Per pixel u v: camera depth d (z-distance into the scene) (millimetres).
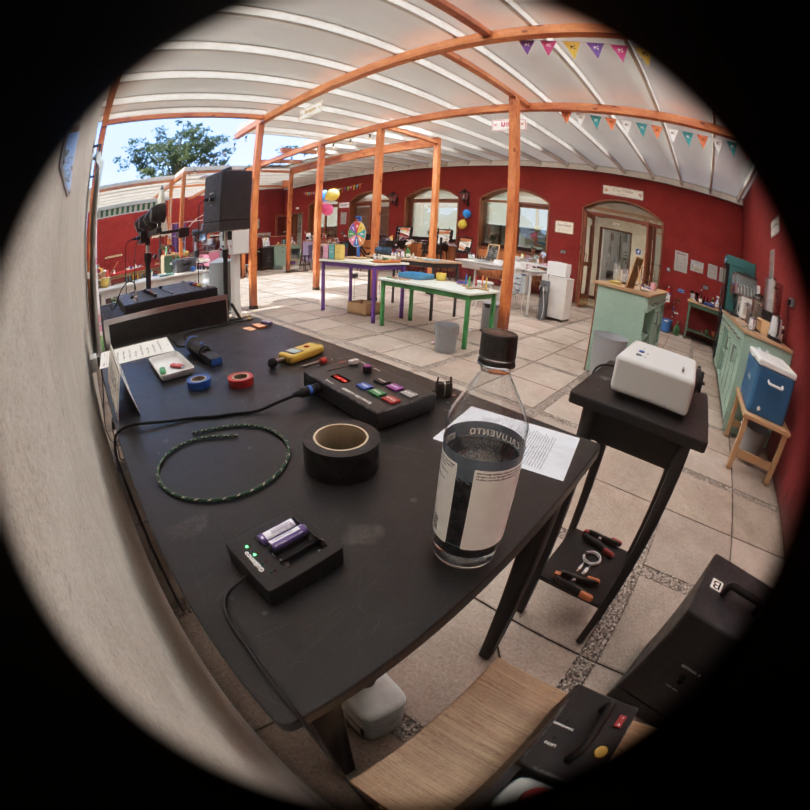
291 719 218
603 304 3271
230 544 379
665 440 701
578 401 805
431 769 352
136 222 1985
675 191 5612
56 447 191
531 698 473
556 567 1071
